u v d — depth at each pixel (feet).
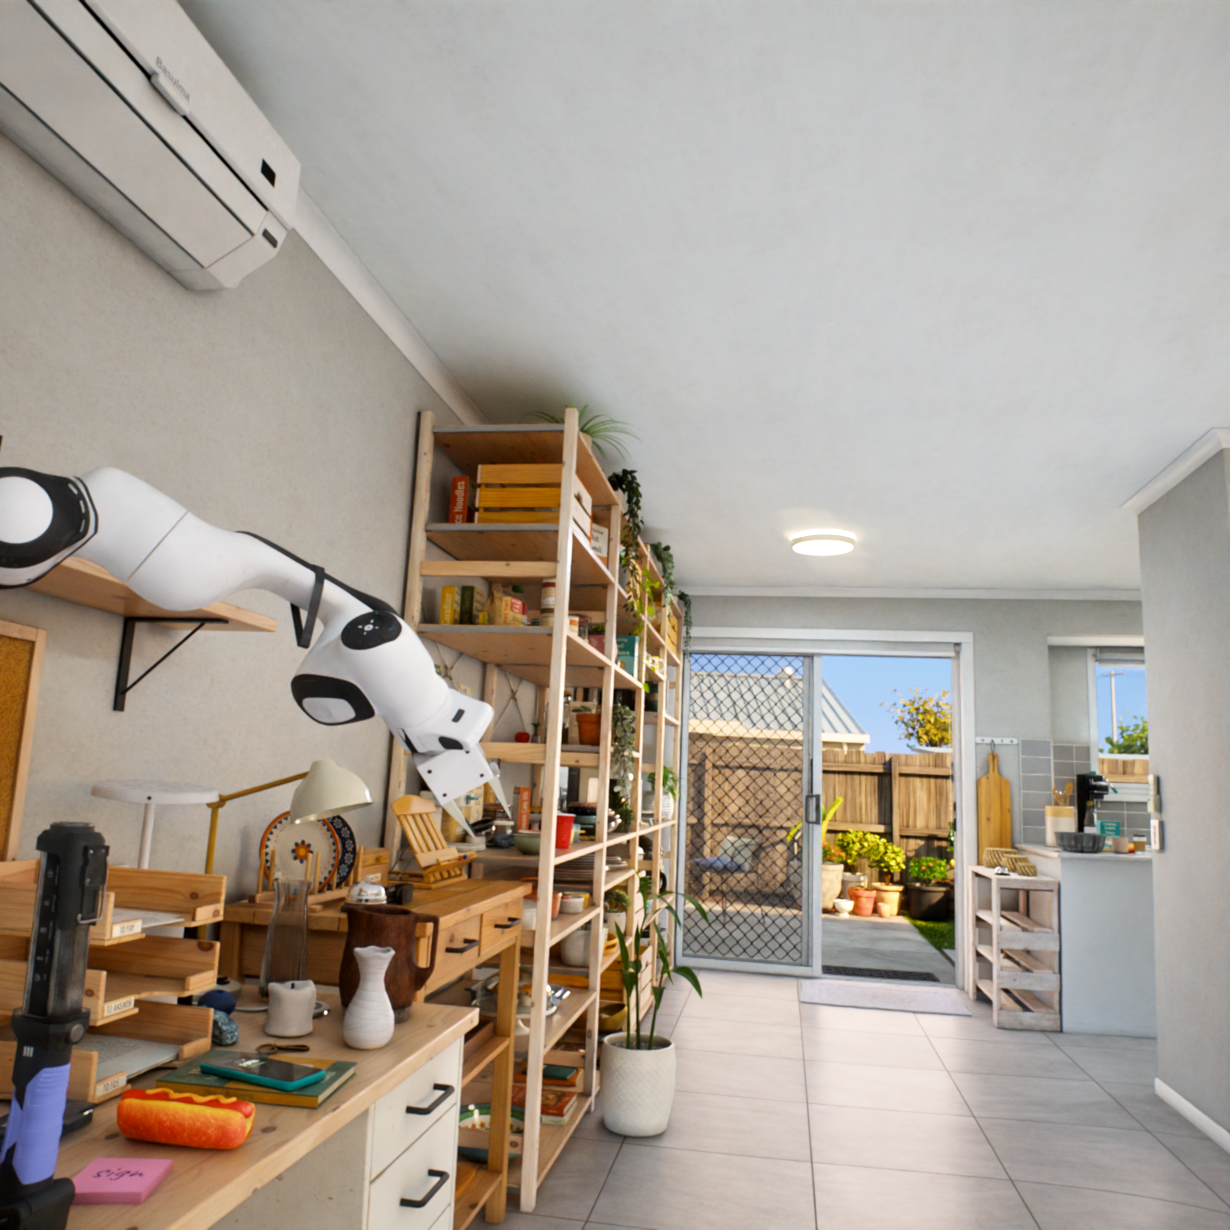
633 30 5.499
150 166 4.981
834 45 5.530
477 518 10.018
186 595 3.574
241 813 6.820
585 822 12.381
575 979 14.204
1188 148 6.217
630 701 18.036
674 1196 8.798
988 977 18.695
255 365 6.913
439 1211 5.180
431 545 10.385
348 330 8.372
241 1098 3.815
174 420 6.001
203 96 5.052
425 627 9.563
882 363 9.679
